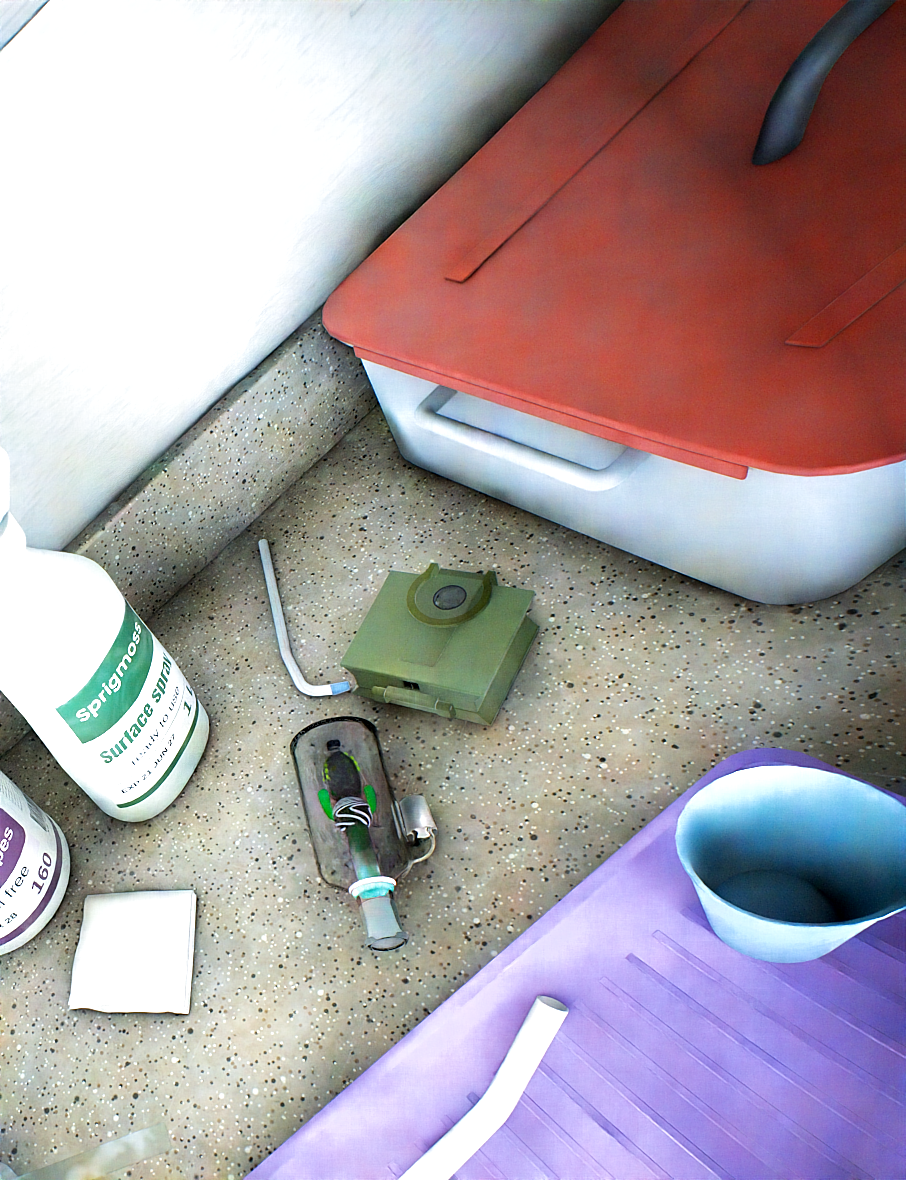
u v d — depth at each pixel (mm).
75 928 570
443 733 527
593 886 433
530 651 528
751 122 486
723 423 409
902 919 398
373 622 540
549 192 523
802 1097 383
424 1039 433
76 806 616
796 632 471
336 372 633
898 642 452
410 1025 460
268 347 614
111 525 603
